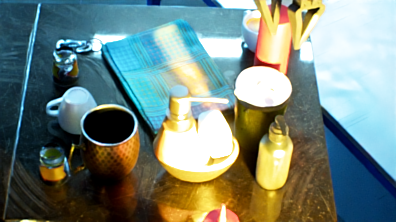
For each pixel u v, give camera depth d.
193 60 1.610
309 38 1.689
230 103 1.539
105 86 1.573
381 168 1.580
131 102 1.551
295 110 1.559
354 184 1.982
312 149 1.500
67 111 1.469
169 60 1.608
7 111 1.520
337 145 2.058
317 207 1.418
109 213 1.388
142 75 1.579
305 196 1.432
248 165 1.469
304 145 1.506
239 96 1.392
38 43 1.639
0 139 1.477
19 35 1.652
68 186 1.419
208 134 1.364
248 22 1.642
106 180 1.418
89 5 1.719
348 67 1.746
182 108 1.336
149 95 1.547
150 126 1.496
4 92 1.550
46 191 1.409
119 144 1.353
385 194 1.966
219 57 1.639
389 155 1.596
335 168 2.011
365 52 1.779
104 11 1.709
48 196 1.403
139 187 1.426
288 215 1.404
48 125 1.504
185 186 1.433
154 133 1.491
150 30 1.650
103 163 1.374
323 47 1.781
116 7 1.719
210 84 1.572
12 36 1.649
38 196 1.401
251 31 1.606
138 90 1.549
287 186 1.444
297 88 1.596
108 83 1.579
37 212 1.380
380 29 1.830
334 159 2.029
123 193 1.416
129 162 1.392
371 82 1.721
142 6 1.725
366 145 1.610
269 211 1.408
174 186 1.431
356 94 1.697
